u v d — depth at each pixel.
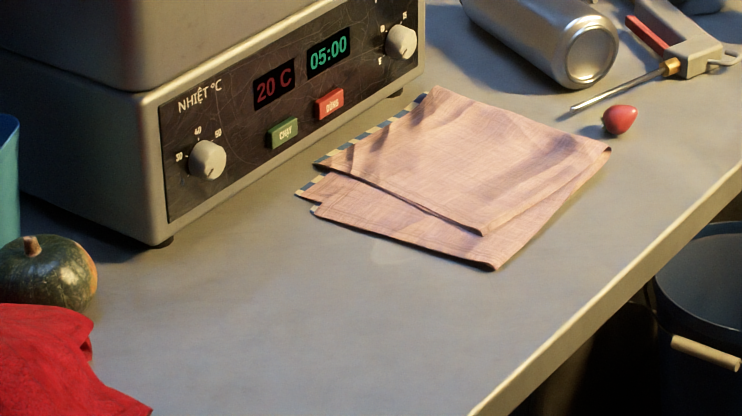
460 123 1.285
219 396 1.005
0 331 0.953
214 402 1.000
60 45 1.095
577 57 1.341
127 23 1.050
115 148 1.105
